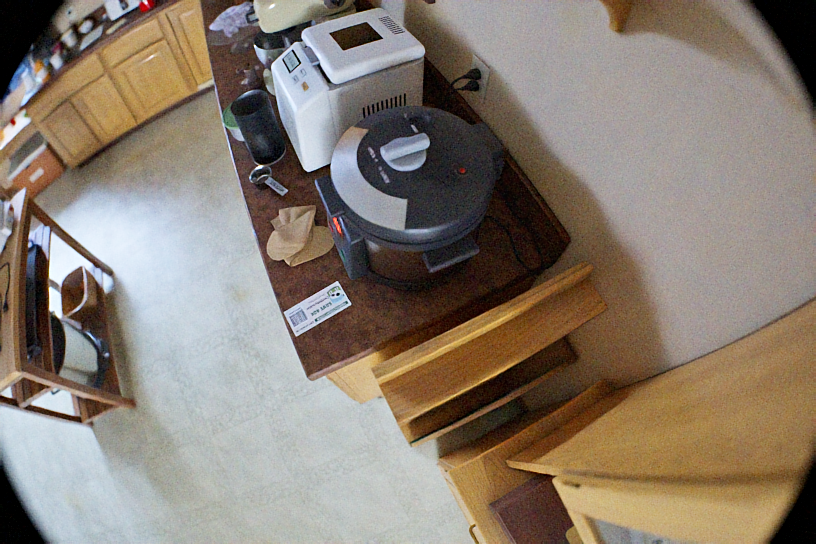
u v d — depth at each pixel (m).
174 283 1.891
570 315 0.731
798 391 0.177
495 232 0.954
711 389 0.361
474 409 1.602
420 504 1.519
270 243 0.935
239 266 1.926
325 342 0.854
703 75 0.349
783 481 0.123
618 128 0.559
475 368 0.696
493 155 0.732
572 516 0.466
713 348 0.524
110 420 1.597
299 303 0.887
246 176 1.023
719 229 0.441
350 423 1.652
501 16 0.673
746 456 0.174
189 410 1.648
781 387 0.210
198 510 1.464
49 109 1.594
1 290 0.924
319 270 0.917
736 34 0.262
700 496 0.192
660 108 0.453
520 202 0.951
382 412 1.672
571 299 0.744
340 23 0.842
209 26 1.378
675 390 0.480
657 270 0.612
